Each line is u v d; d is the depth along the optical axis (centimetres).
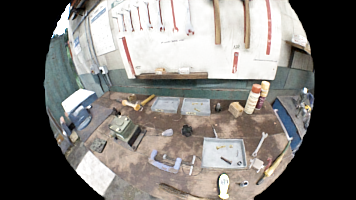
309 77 31.6
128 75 80.5
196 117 57.2
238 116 51.6
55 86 97.0
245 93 61.6
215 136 42.7
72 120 41.5
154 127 53.5
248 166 24.7
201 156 35.2
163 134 45.9
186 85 73.8
